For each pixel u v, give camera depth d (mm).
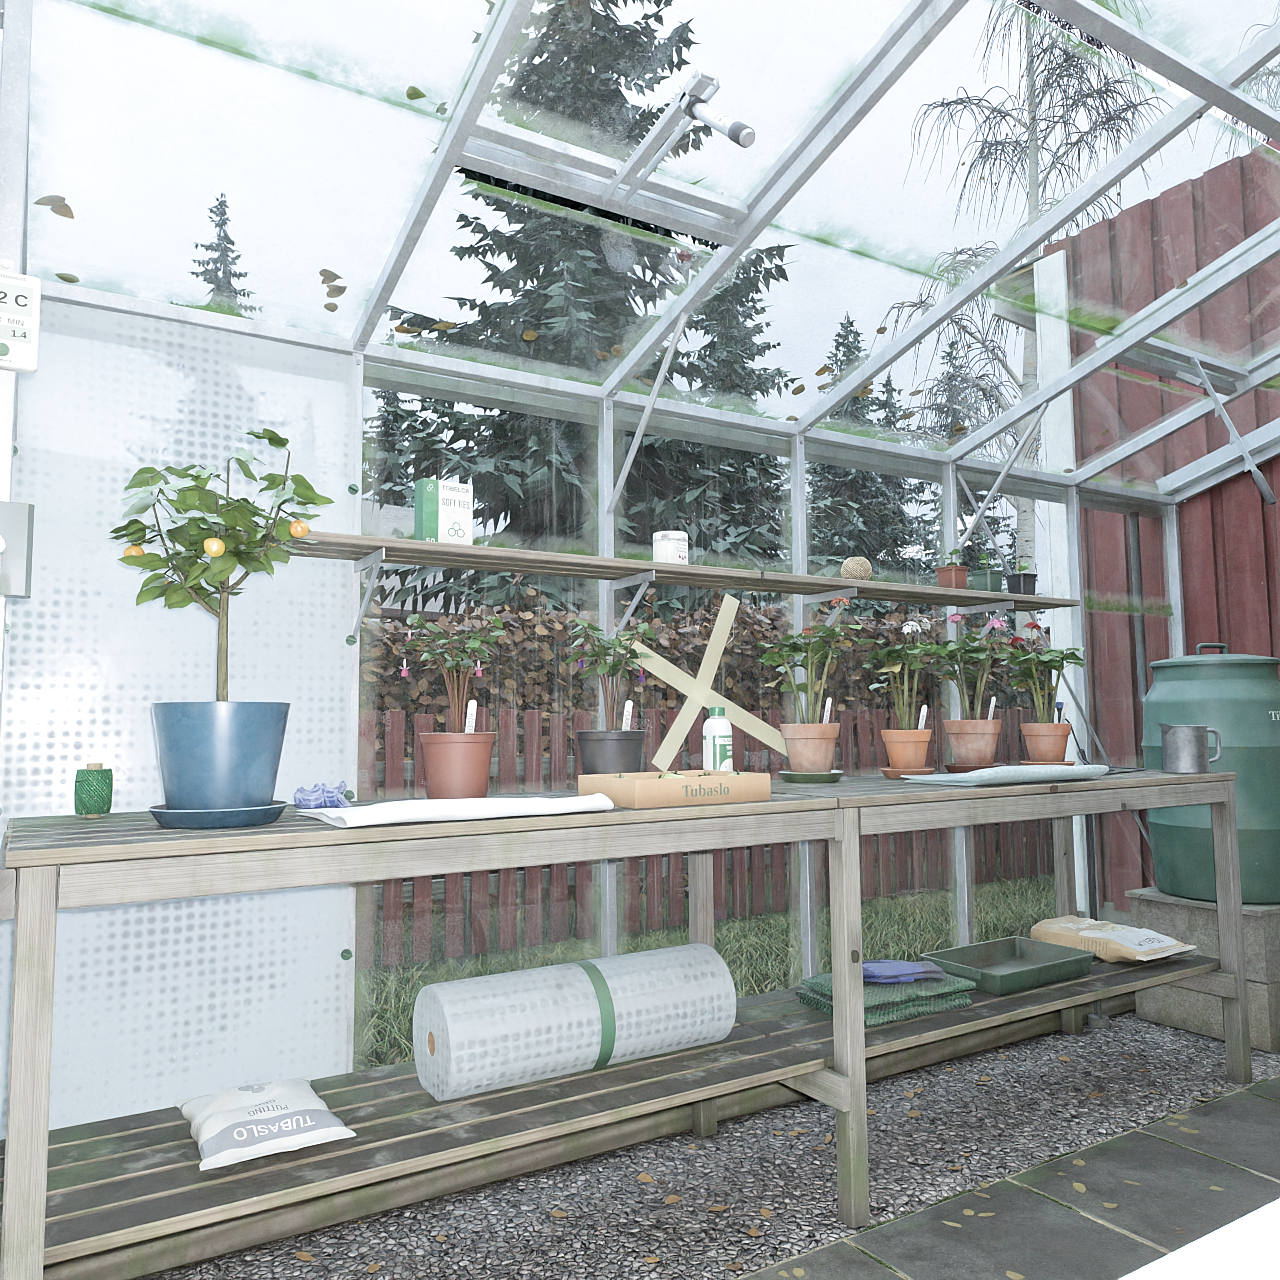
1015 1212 1909
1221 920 2624
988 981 2345
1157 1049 2836
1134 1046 2866
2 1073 1649
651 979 1919
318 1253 1787
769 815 1820
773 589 2524
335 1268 1736
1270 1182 2020
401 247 1803
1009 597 2791
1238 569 3445
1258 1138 2232
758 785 1856
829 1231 1845
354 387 2051
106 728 1768
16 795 1691
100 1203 1360
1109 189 1945
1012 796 2183
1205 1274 160
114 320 1823
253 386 1940
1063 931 2745
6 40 1234
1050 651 2879
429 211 1730
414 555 1962
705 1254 1769
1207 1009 2942
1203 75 1674
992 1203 1945
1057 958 2600
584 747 2072
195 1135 1521
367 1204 1925
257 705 1486
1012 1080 2605
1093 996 2354
